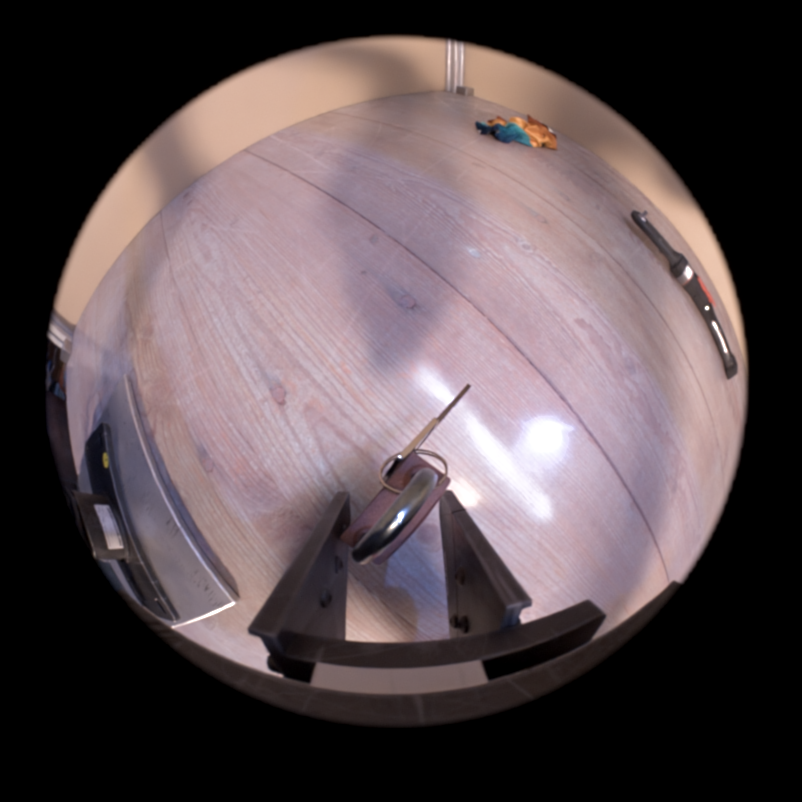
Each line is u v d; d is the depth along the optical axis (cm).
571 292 18.0
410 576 13.4
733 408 13.9
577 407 15.7
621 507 13.5
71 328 20.1
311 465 15.3
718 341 15.1
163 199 24.1
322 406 16.2
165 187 22.5
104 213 14.2
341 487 15.0
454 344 17.0
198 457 15.5
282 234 20.2
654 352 16.5
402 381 16.5
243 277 19.2
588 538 13.2
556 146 24.3
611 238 20.0
